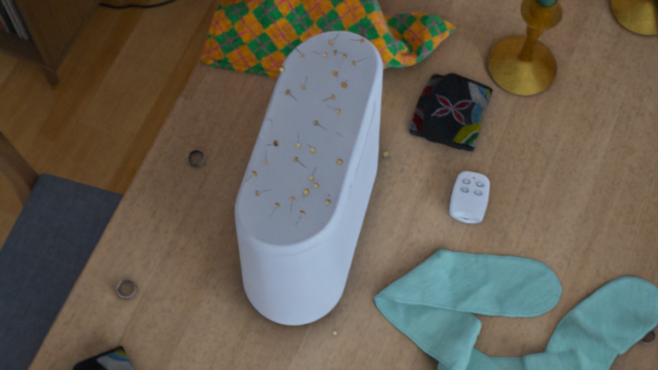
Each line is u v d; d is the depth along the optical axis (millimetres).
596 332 1091
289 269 934
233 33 1252
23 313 1411
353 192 962
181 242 1139
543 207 1162
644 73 1240
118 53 2119
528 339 1095
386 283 1121
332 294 1054
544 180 1176
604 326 1099
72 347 1086
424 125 1192
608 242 1144
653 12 1259
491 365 1076
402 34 1249
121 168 2005
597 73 1239
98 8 2167
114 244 1137
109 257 1130
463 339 1078
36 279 1433
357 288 1118
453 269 1126
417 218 1154
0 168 1455
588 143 1198
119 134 2038
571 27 1268
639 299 1113
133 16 2159
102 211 1479
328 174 918
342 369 1079
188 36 2139
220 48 1244
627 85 1233
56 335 1091
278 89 981
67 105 2065
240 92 1222
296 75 983
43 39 1802
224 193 1165
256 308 1088
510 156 1189
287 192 921
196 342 1090
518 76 1219
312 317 1075
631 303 1111
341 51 982
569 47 1255
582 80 1235
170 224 1148
